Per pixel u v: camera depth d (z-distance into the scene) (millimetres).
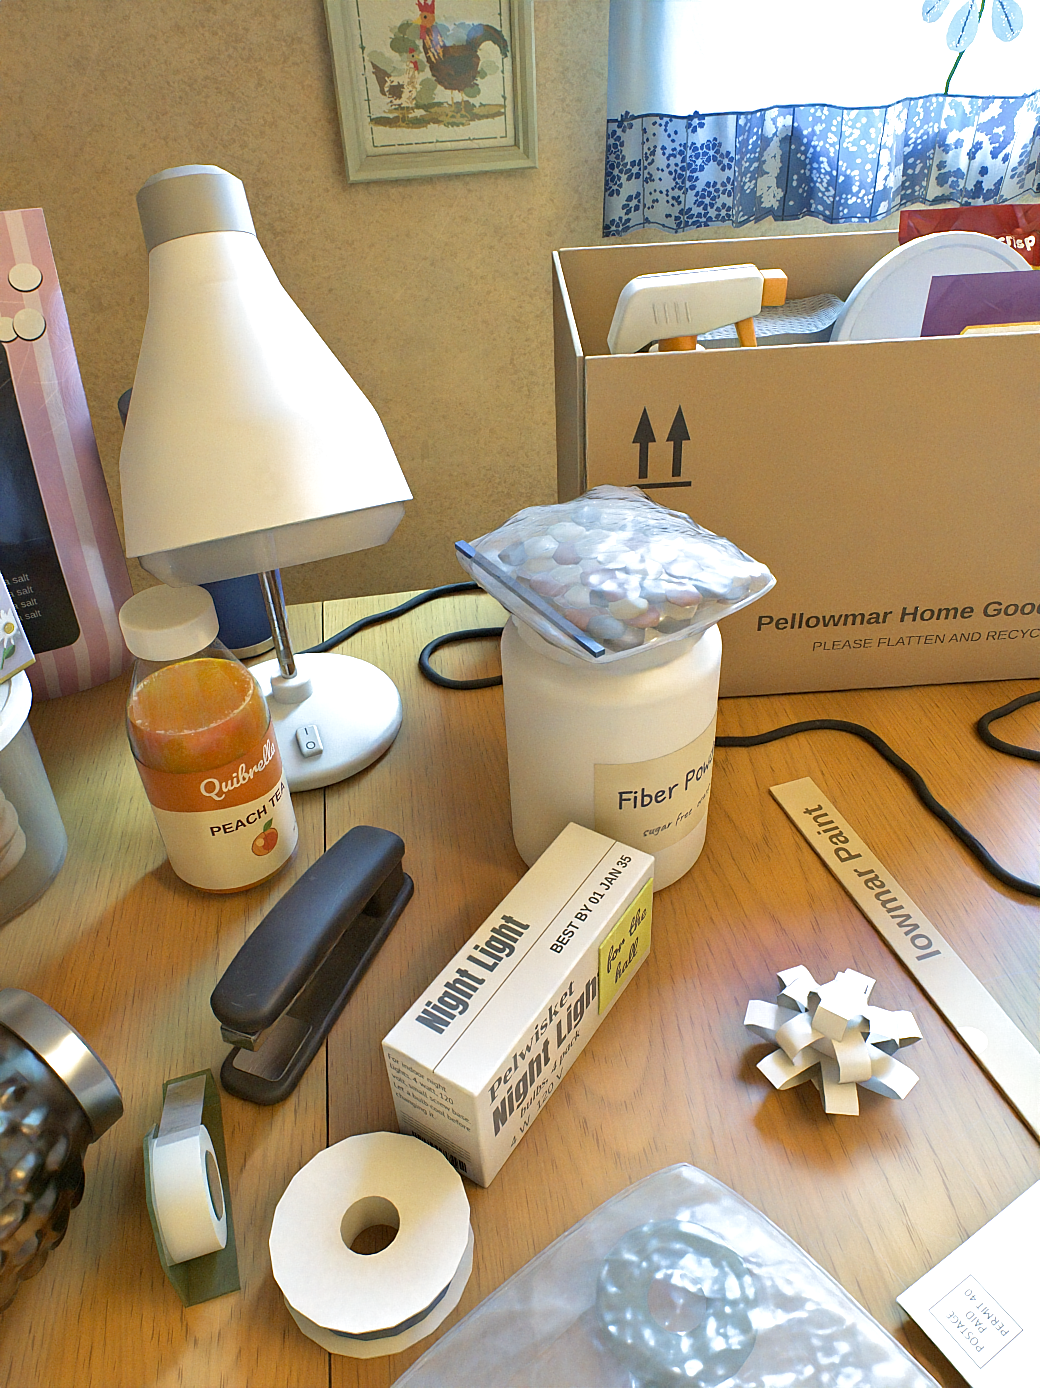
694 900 586
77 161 1077
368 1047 521
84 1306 432
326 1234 427
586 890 500
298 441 454
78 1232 455
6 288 637
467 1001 454
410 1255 419
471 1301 427
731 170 1113
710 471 617
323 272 1177
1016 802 637
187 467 449
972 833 618
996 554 661
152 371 464
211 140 1084
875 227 1242
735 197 1137
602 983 503
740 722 705
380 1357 413
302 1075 508
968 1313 410
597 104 1119
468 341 1248
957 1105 486
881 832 621
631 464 612
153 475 456
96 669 752
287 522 450
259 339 461
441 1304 426
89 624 731
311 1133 487
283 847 600
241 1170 474
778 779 660
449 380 1273
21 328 643
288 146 1098
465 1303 427
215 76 1052
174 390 455
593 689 502
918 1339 410
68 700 751
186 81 1050
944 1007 523
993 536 653
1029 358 585
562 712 511
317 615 825
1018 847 608
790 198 1171
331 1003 533
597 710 503
